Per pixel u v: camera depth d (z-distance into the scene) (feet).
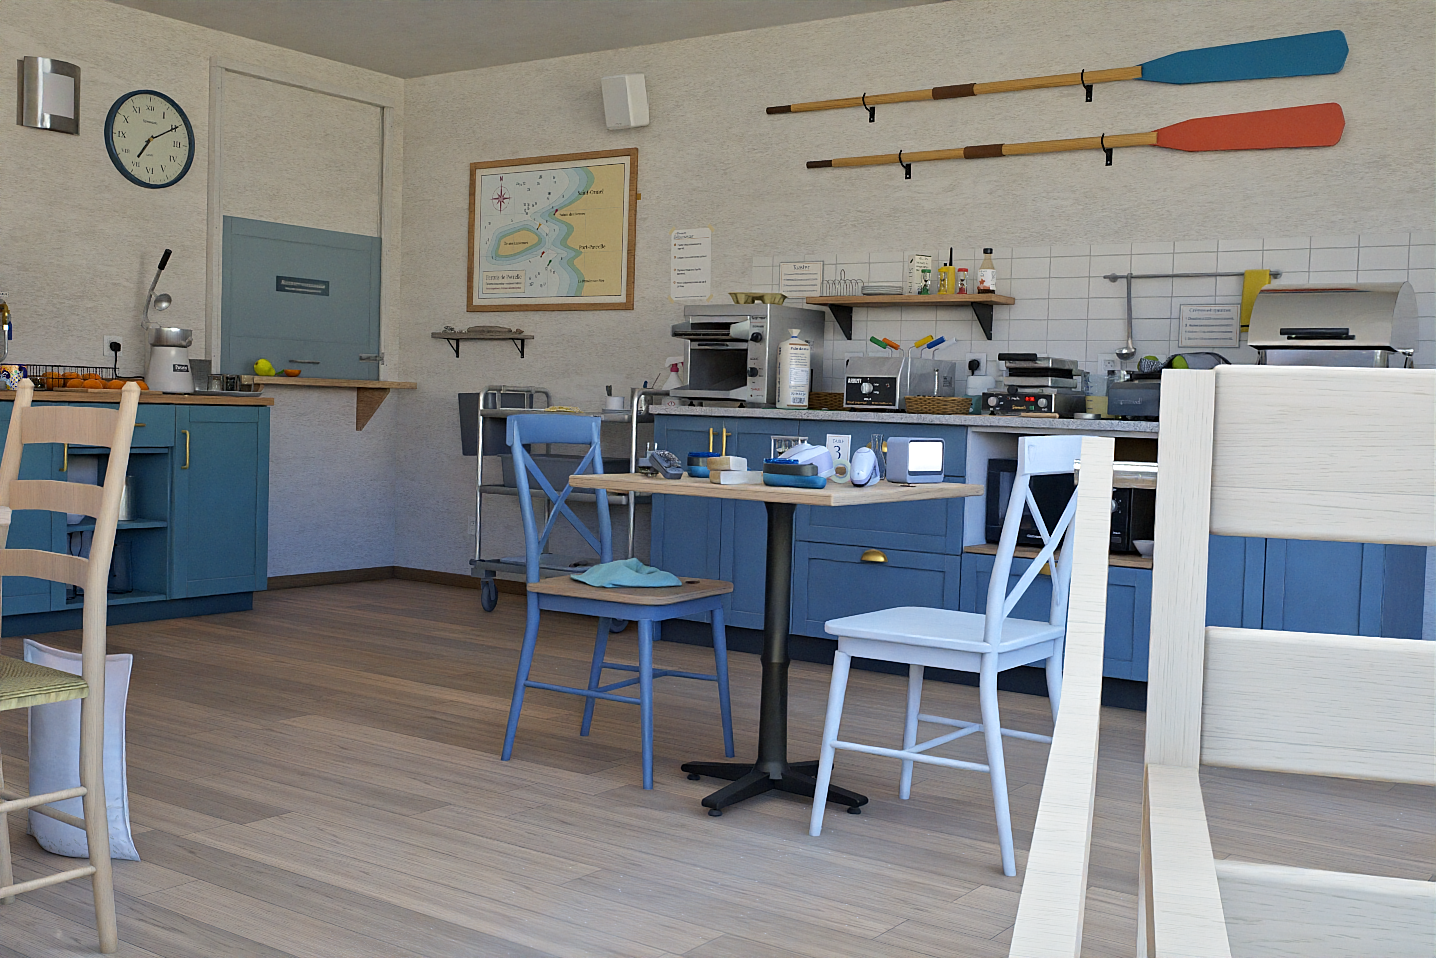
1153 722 2.106
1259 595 14.408
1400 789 12.354
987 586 16.082
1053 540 10.133
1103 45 17.349
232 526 19.756
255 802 10.866
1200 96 16.715
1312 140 15.857
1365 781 12.592
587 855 9.855
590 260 21.831
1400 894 2.038
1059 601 10.634
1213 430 2.151
